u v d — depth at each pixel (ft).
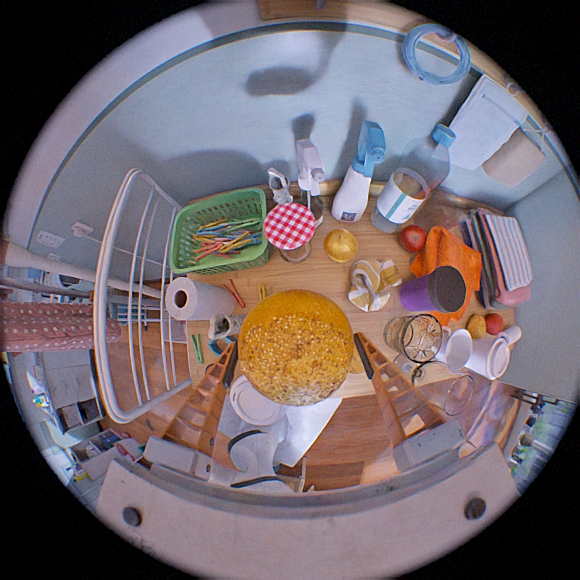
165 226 1.595
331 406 1.659
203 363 1.214
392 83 0.363
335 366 0.276
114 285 0.779
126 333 4.228
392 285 1.127
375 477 3.059
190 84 0.334
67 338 0.462
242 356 0.298
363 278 1.016
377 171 1.045
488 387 3.045
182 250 1.115
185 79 0.296
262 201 0.999
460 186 0.963
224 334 0.866
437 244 0.994
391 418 0.178
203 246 1.198
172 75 0.245
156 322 4.156
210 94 0.427
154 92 0.287
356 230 1.251
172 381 3.902
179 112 0.468
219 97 0.459
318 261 1.243
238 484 0.606
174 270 0.994
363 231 1.246
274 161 0.984
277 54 0.278
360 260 1.070
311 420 1.652
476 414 2.958
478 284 1.006
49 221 0.545
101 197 0.788
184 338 3.617
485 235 0.886
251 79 0.395
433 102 0.381
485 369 0.673
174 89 0.325
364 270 0.975
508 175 0.449
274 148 0.869
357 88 0.440
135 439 3.694
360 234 1.244
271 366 0.268
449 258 0.886
